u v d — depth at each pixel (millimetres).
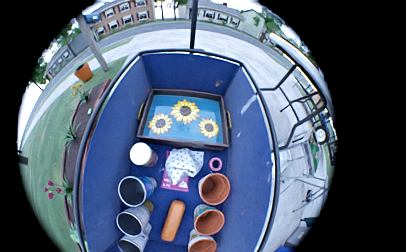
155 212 336
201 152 414
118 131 288
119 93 251
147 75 410
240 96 307
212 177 341
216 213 272
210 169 392
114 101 238
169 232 259
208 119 409
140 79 359
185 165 330
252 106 237
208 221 282
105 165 231
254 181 196
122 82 248
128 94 303
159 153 419
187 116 414
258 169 192
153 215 331
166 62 340
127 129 345
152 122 407
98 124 192
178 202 315
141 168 399
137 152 304
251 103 241
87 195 147
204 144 342
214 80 399
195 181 379
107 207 217
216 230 218
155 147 428
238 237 157
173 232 260
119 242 157
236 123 345
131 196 253
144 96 444
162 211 338
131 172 392
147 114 417
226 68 314
